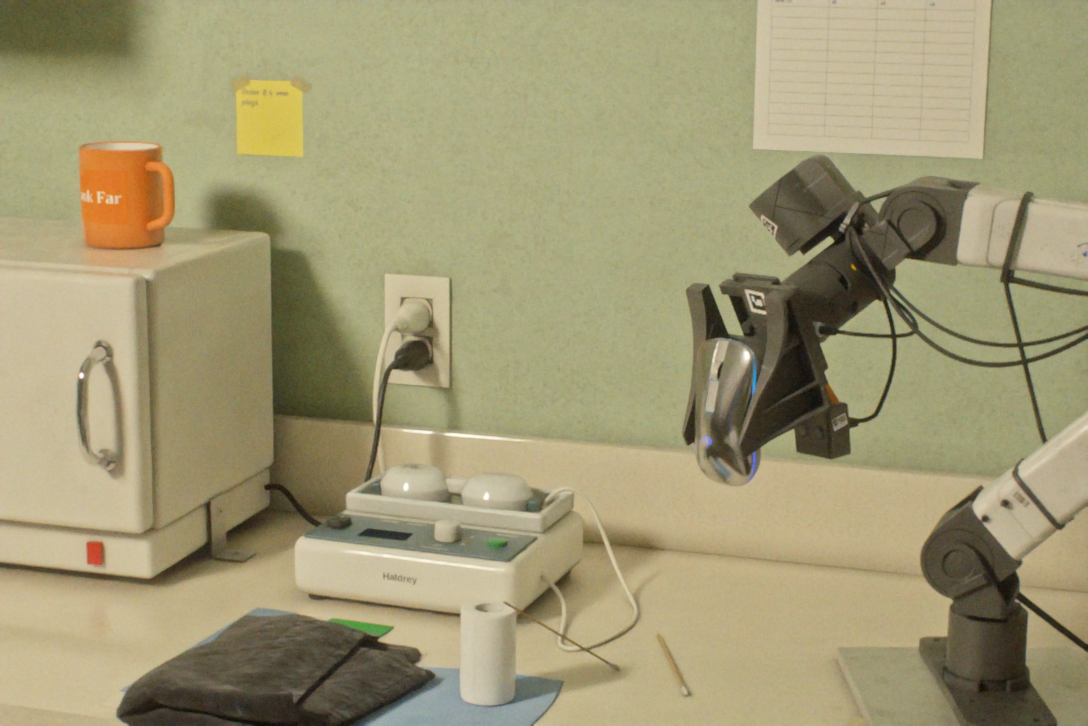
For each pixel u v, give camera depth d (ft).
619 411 6.928
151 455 6.333
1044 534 5.353
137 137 7.264
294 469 7.251
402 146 6.976
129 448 6.257
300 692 5.383
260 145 7.124
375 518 6.489
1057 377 6.475
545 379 6.984
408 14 6.879
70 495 6.351
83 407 6.109
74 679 5.684
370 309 7.126
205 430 6.645
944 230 5.268
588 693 5.621
